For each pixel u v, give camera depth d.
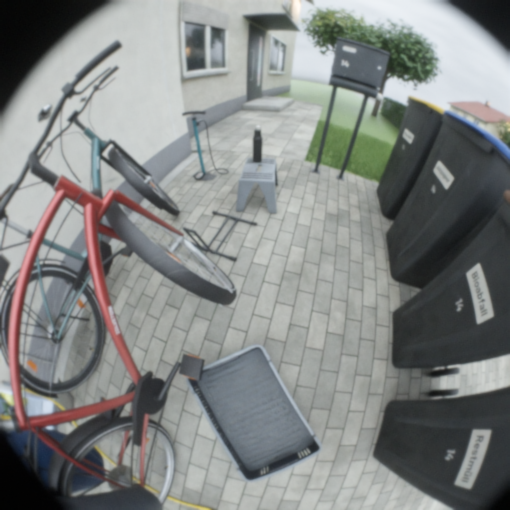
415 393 0.733
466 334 0.387
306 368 0.819
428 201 0.749
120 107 0.635
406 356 0.720
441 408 0.363
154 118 1.020
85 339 0.711
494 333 0.264
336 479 0.495
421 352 0.618
